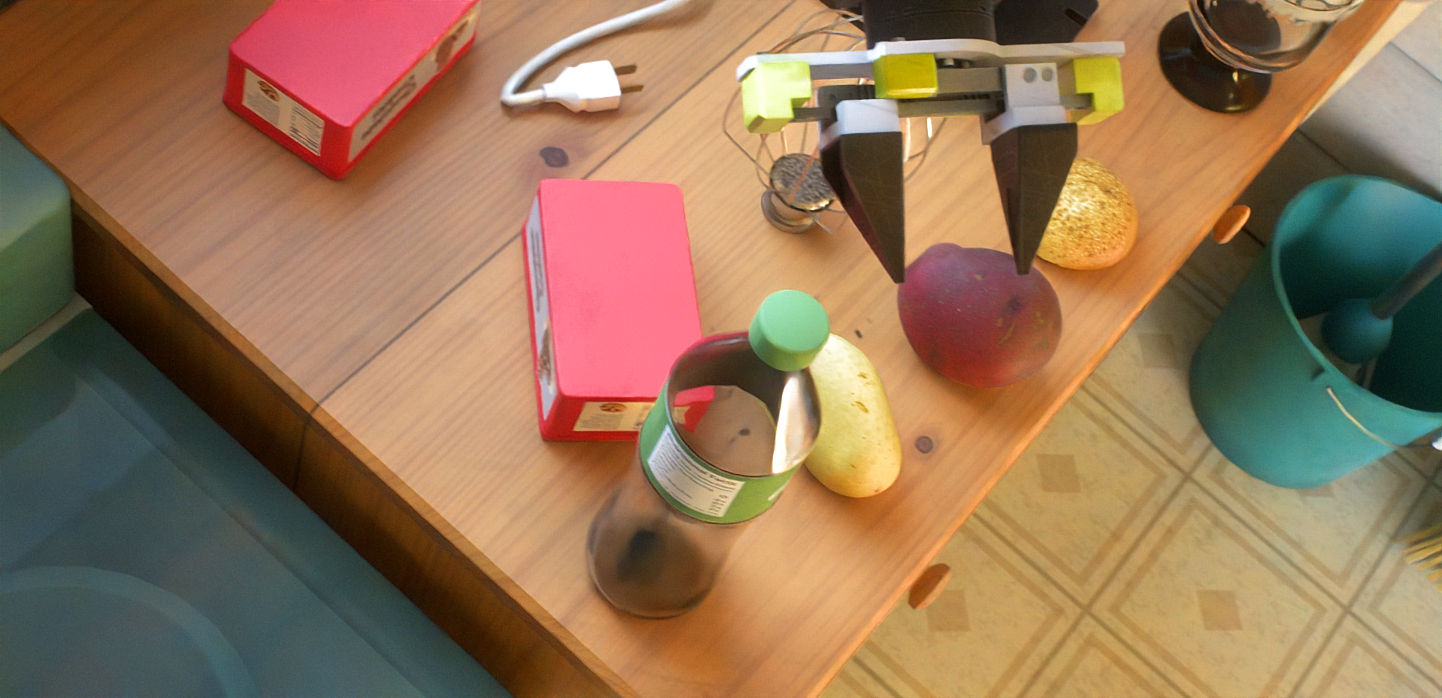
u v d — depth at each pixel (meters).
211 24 1.011
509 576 0.904
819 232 1.051
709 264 1.021
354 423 0.921
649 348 0.927
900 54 0.759
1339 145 2.178
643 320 0.934
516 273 0.986
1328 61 1.226
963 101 0.788
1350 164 2.184
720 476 0.767
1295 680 2.054
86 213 0.945
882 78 0.758
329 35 0.968
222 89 0.993
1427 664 2.110
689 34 1.095
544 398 0.935
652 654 0.904
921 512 0.981
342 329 0.944
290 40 0.960
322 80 0.953
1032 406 1.032
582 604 0.907
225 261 0.945
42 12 0.986
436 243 0.982
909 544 0.970
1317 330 2.101
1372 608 2.127
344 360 0.936
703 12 1.106
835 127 0.771
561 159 1.029
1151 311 2.250
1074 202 1.063
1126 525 2.094
